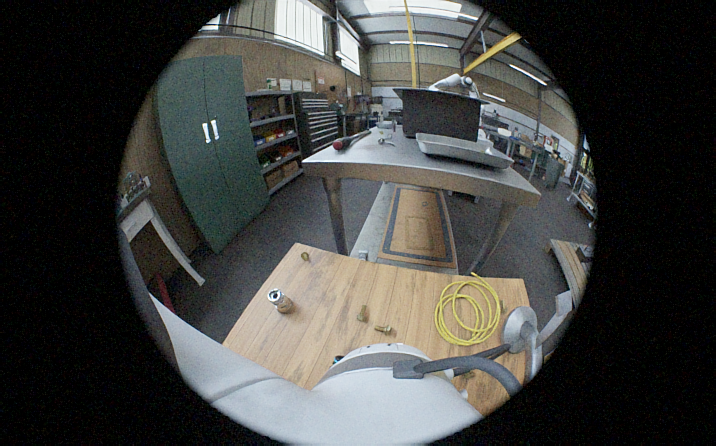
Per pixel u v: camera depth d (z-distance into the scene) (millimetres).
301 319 228
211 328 556
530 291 586
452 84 1041
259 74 1388
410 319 220
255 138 1645
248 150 1305
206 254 1105
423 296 252
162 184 691
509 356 101
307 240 1272
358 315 222
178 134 557
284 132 1899
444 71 4553
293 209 1676
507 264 845
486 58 1977
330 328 217
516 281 218
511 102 3835
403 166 296
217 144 950
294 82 2077
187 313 566
